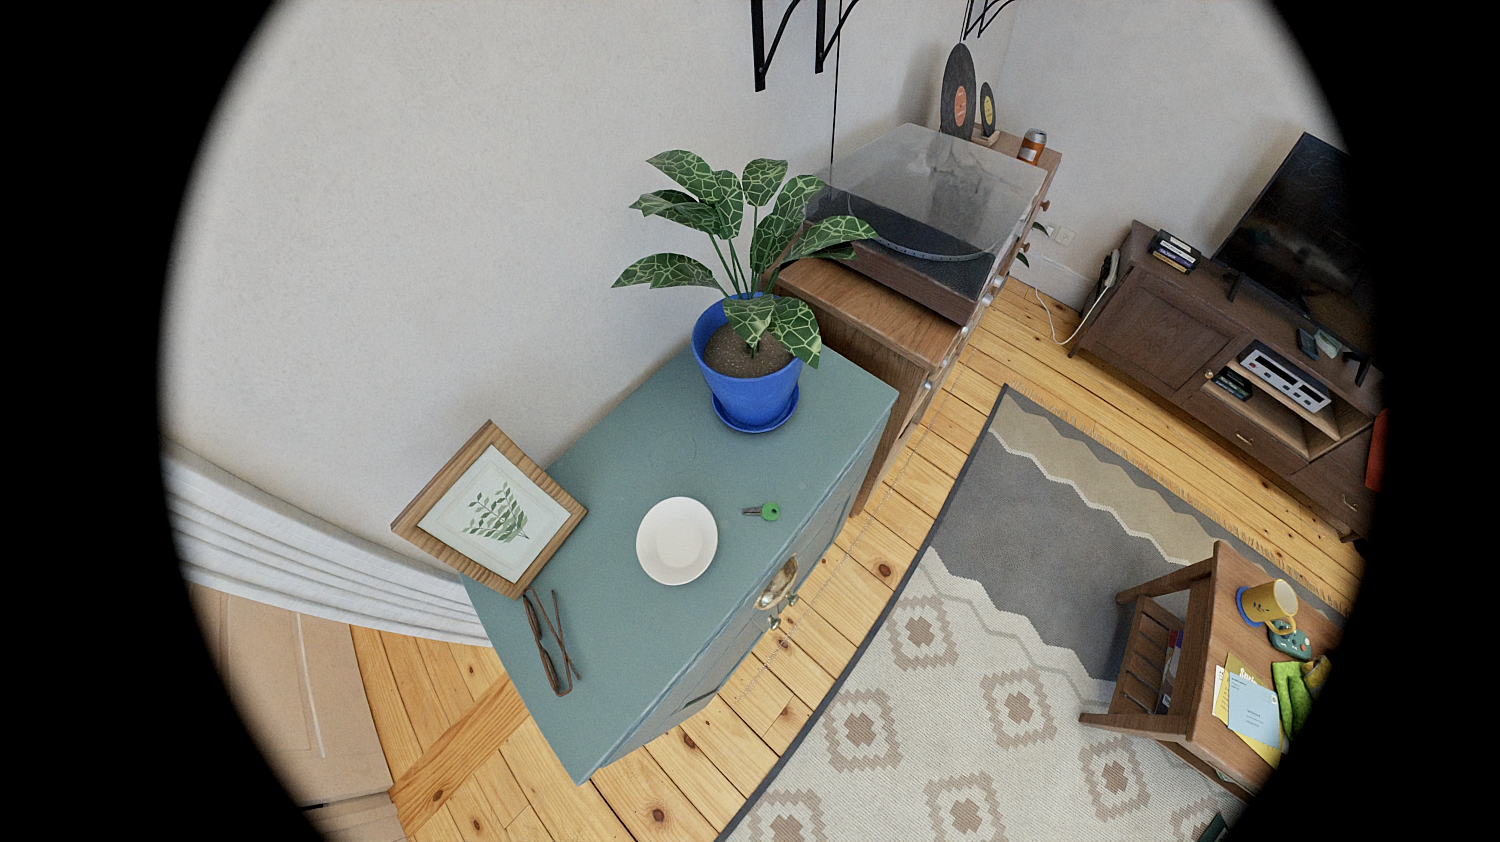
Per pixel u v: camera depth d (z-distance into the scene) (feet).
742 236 2.223
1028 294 6.132
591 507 1.641
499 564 1.308
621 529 1.581
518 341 1.419
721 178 1.325
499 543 1.297
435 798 2.346
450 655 3.157
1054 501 3.959
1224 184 3.357
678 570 1.444
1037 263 5.941
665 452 1.801
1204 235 3.846
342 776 1.958
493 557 1.283
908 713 2.899
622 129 1.315
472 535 1.202
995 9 3.359
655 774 2.678
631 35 1.130
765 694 3.079
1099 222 4.860
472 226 1.071
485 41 0.819
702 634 1.334
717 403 1.904
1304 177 2.326
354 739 2.312
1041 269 5.949
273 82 0.492
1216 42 2.629
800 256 1.098
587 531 1.575
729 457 1.777
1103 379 4.983
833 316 2.198
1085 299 5.654
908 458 4.427
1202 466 4.017
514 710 2.904
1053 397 4.838
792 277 2.231
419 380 1.144
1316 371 2.678
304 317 0.766
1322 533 3.170
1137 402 4.708
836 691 3.053
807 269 2.273
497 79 0.902
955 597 3.466
